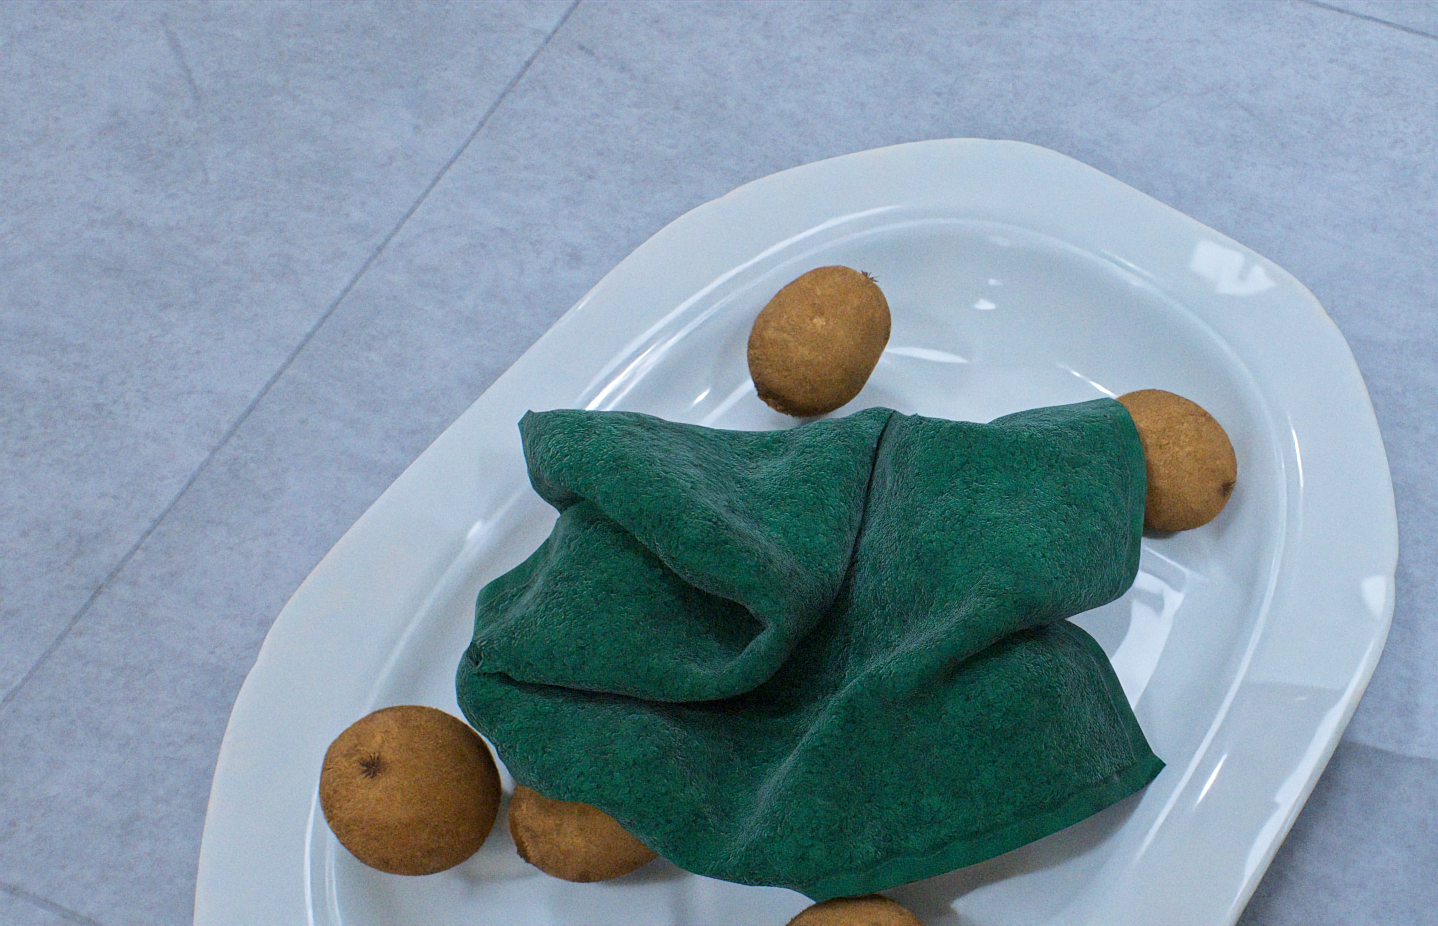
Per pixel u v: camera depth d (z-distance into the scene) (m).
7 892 0.526
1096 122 0.696
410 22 0.721
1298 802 0.489
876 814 0.472
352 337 0.635
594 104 0.698
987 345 0.625
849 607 0.523
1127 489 0.526
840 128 0.693
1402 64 0.714
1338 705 0.505
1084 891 0.490
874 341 0.564
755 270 0.598
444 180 0.676
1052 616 0.493
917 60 0.714
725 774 0.483
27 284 0.647
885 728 0.479
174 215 0.665
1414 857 0.532
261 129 0.689
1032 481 0.512
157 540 0.590
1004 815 0.473
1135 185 0.679
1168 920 0.473
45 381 0.624
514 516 0.549
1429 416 0.620
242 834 0.484
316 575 0.526
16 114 0.691
